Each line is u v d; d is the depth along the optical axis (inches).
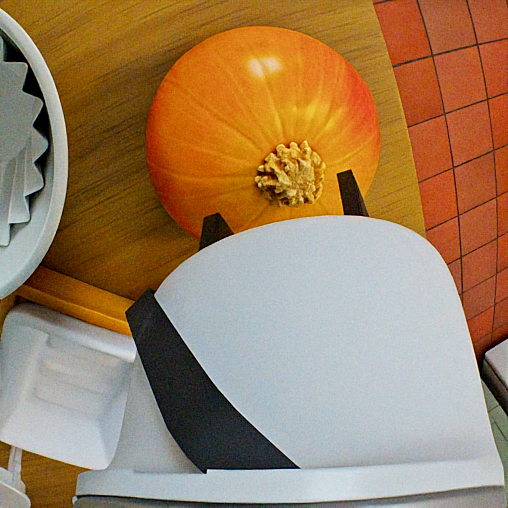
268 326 2.50
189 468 1.99
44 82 3.44
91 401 8.80
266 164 4.79
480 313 67.50
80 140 6.65
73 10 5.39
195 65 4.68
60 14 5.36
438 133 46.96
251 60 4.50
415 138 46.81
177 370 2.05
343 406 2.04
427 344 2.31
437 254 3.05
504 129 48.24
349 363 2.22
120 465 2.35
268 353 2.38
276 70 4.51
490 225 56.77
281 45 4.62
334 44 6.60
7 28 3.01
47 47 5.62
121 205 7.47
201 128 4.65
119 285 8.36
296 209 5.39
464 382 2.22
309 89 4.63
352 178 3.94
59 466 11.56
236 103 4.52
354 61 6.83
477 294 64.37
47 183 4.57
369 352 2.25
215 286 2.92
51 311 6.68
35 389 8.26
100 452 8.91
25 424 8.17
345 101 4.87
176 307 3.05
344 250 2.78
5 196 5.48
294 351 2.34
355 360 2.22
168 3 5.72
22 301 6.56
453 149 48.55
